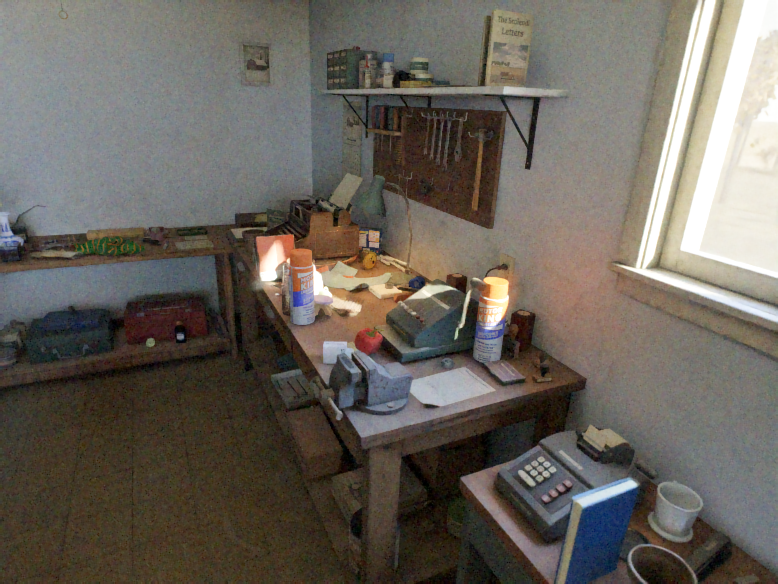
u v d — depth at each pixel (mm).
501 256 1685
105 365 2841
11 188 2790
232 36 3002
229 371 3033
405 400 1242
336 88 2430
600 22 1227
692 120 1102
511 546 1075
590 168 1310
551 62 1386
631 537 1071
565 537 925
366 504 1268
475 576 1329
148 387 2832
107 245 2698
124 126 2921
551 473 1135
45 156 2807
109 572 1731
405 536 1680
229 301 3027
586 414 1430
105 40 2744
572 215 1386
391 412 1204
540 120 1451
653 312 1194
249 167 3305
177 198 3180
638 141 1174
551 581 977
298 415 2115
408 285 2029
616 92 1211
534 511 1084
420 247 2202
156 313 2981
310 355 1472
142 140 2985
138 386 2838
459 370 1421
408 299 1598
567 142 1369
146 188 3083
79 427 2471
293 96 3272
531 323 1534
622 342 1286
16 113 2687
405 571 1554
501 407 1293
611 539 955
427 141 1991
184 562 1780
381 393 1211
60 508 1987
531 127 1478
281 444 2410
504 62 1339
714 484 1109
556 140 1405
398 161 2108
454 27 1774
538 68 1433
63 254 2536
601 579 985
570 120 1350
